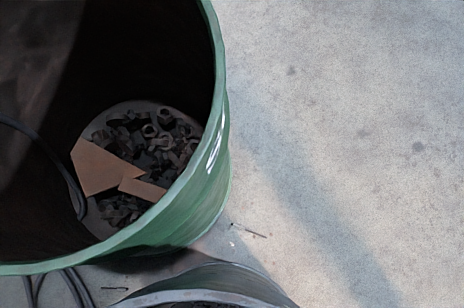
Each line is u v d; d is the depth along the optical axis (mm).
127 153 738
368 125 801
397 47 834
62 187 732
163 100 796
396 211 768
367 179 780
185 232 560
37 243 479
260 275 733
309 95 813
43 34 523
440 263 749
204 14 338
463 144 793
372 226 762
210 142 313
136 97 797
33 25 500
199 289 291
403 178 780
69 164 771
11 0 450
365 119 803
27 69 552
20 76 549
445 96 813
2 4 447
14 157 577
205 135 312
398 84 818
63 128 713
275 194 773
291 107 808
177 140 722
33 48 532
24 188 584
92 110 761
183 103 795
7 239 430
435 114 805
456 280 743
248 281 413
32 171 626
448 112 806
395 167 784
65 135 730
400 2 854
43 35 524
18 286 740
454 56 830
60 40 551
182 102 796
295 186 777
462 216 766
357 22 845
